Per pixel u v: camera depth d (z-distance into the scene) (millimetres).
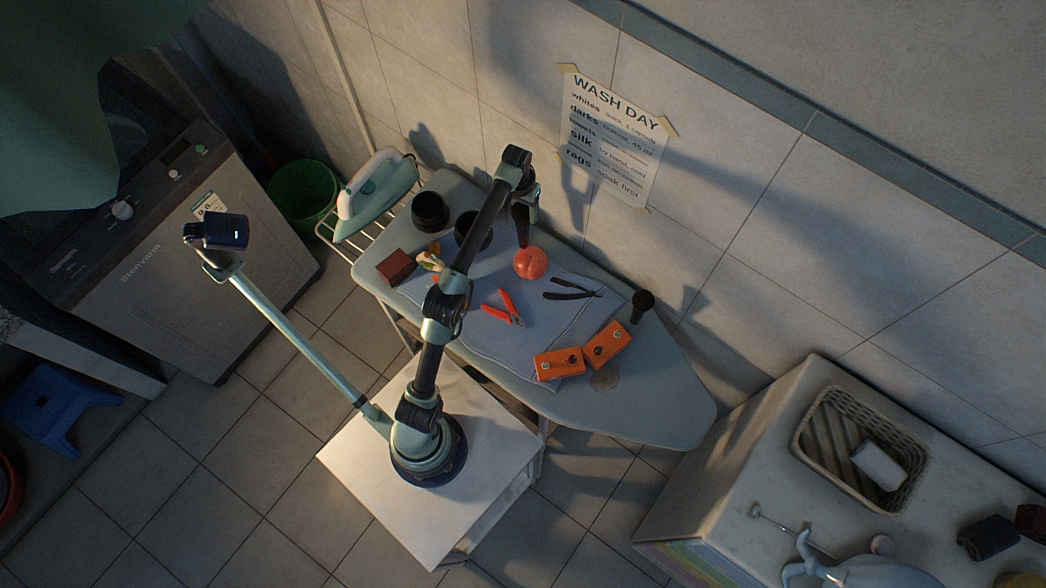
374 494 1552
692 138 1090
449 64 1384
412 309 1635
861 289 1134
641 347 1609
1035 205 807
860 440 1304
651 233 1427
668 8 914
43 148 390
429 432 1325
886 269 1054
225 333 2216
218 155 1723
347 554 2215
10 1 378
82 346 1944
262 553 2212
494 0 1121
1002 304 960
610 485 2306
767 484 1277
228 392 2401
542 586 2189
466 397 1636
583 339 1611
